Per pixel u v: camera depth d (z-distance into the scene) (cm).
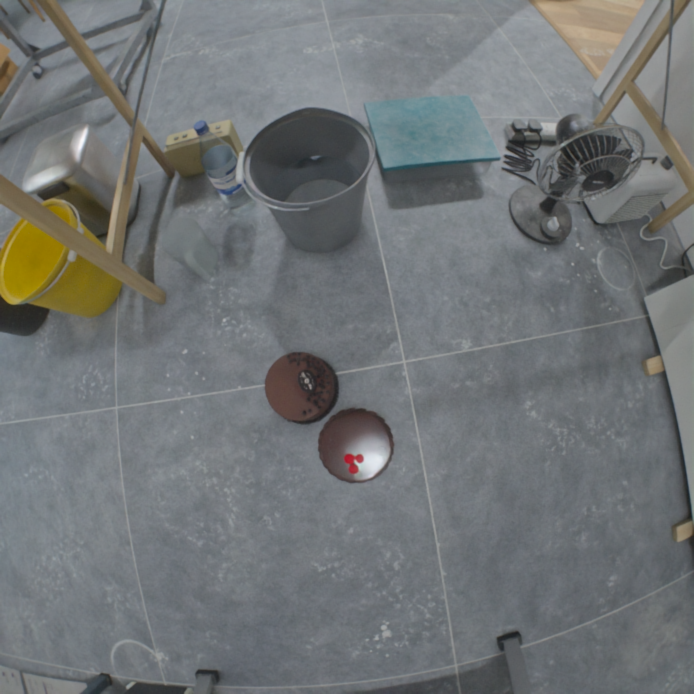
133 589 67.5
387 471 75.0
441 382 79.5
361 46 110.9
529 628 64.4
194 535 71.5
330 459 71.9
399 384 79.6
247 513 72.9
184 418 78.3
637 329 81.7
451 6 120.5
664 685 56.4
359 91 103.3
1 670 57.7
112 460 75.7
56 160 64.1
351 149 74.9
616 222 90.0
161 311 85.1
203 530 71.8
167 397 79.6
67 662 60.6
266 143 69.7
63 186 66.2
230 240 89.5
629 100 91.4
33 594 65.3
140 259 89.2
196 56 113.8
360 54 109.4
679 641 59.6
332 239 81.1
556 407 77.4
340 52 110.0
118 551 69.9
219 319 84.1
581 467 73.7
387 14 117.9
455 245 87.8
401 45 110.9
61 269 62.8
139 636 64.2
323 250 86.4
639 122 90.9
